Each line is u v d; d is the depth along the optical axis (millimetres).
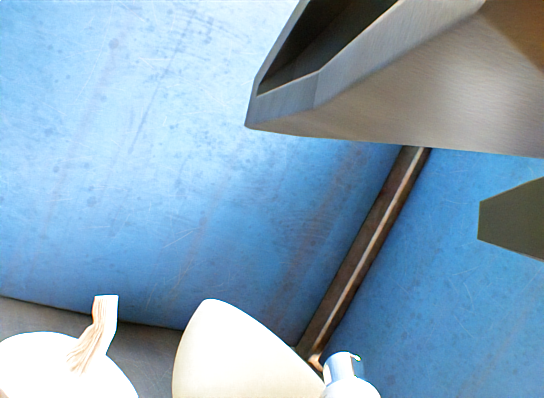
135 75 400
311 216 524
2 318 406
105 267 453
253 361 326
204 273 499
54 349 280
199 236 481
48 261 428
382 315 527
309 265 548
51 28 358
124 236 450
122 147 419
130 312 482
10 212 398
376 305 536
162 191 449
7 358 269
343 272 572
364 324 542
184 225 470
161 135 429
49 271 432
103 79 391
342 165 516
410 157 537
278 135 474
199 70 420
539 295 404
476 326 443
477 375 429
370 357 524
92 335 268
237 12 413
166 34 397
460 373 442
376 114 57
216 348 340
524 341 403
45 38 359
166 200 454
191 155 447
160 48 400
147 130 422
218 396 328
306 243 535
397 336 506
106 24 375
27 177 394
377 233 550
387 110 54
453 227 487
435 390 457
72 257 436
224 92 437
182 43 406
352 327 553
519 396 393
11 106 367
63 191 411
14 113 370
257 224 502
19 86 364
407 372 486
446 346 461
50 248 425
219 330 345
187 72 417
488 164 472
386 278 535
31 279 427
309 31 89
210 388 332
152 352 471
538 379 384
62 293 445
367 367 524
